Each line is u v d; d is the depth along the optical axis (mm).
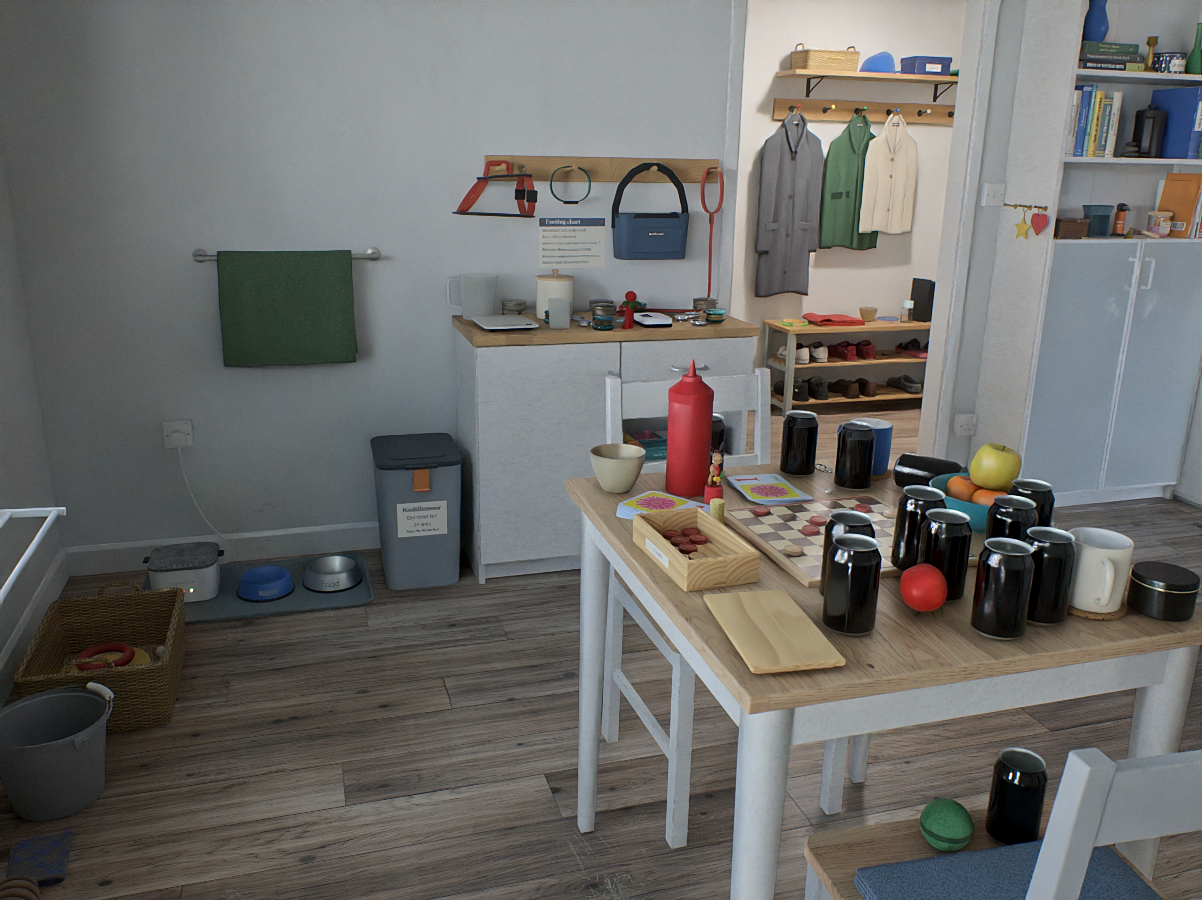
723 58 3325
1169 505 4013
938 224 5555
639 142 3321
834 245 5337
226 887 1843
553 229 3315
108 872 1876
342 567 3202
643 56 3247
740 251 5254
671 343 3101
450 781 2166
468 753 2268
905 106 5278
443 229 3213
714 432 1801
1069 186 3834
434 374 3335
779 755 1172
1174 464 4011
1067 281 3613
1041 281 3606
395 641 2780
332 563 3202
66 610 2624
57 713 2144
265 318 3036
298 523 3341
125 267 2973
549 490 3117
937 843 1279
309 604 2987
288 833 1992
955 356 3903
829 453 4634
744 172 5139
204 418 3159
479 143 3172
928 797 2142
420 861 1920
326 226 3107
